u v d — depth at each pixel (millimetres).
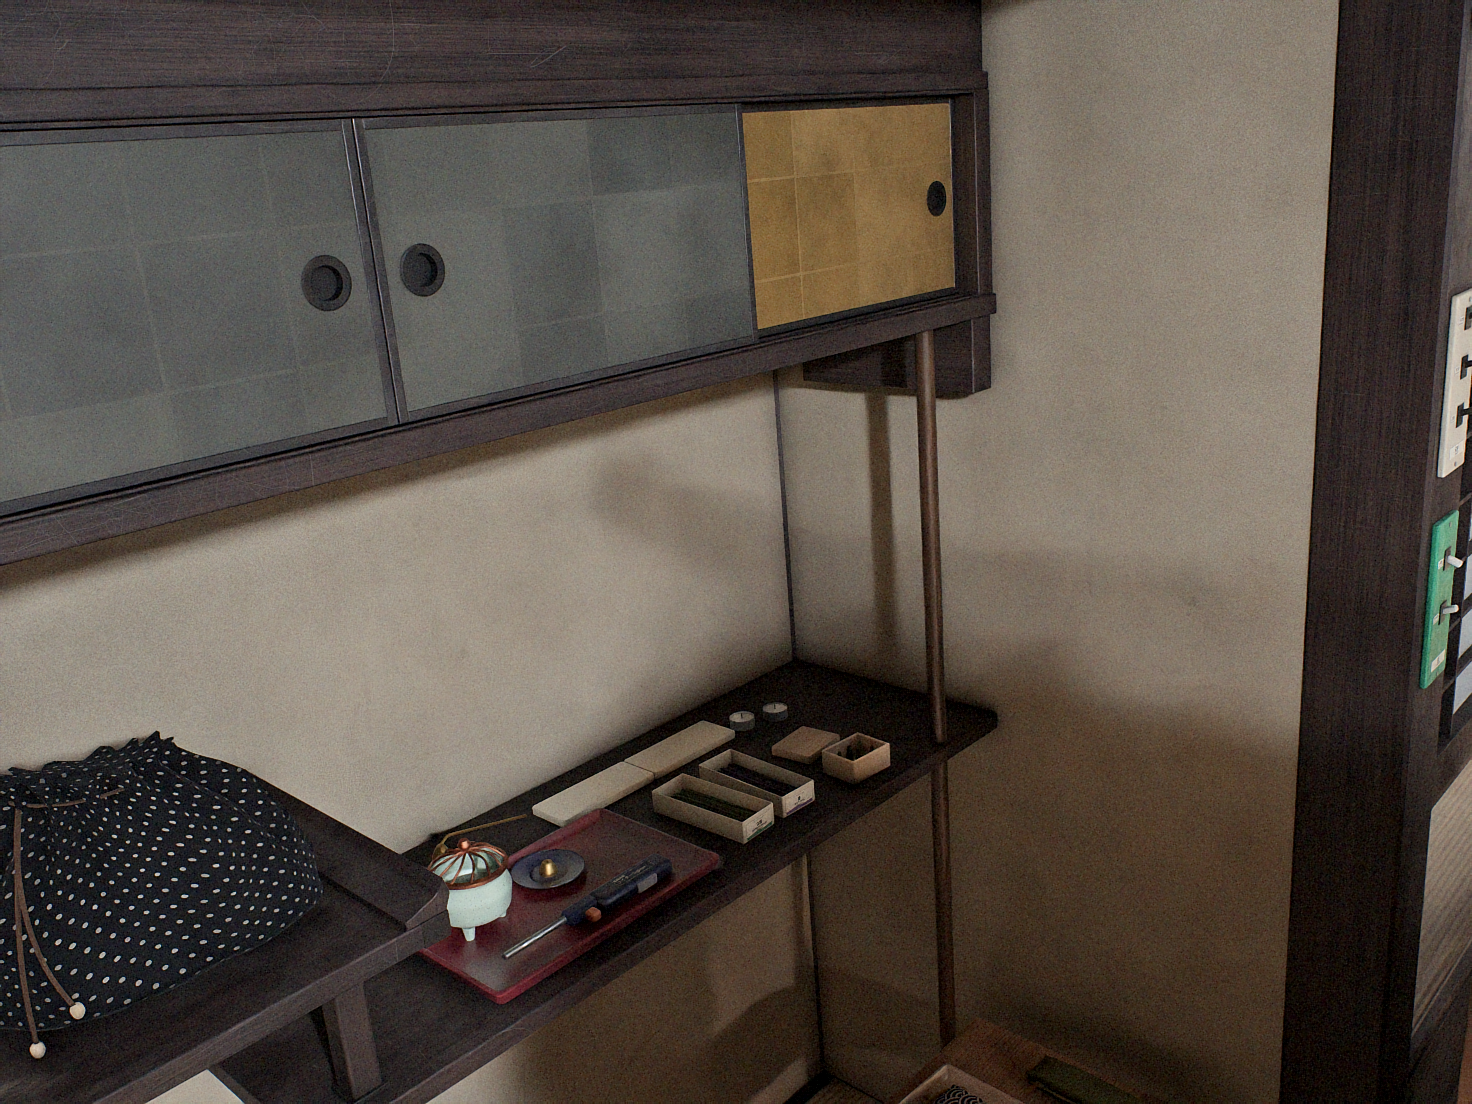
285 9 988
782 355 1439
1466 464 1703
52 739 1327
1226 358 1548
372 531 1565
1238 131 1469
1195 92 1490
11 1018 1080
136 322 939
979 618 1906
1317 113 1407
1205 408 1583
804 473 2068
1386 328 1412
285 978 1139
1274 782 1652
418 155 1086
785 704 1976
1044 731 1879
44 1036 1086
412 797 1665
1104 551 1732
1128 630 1739
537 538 1752
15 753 1303
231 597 1446
